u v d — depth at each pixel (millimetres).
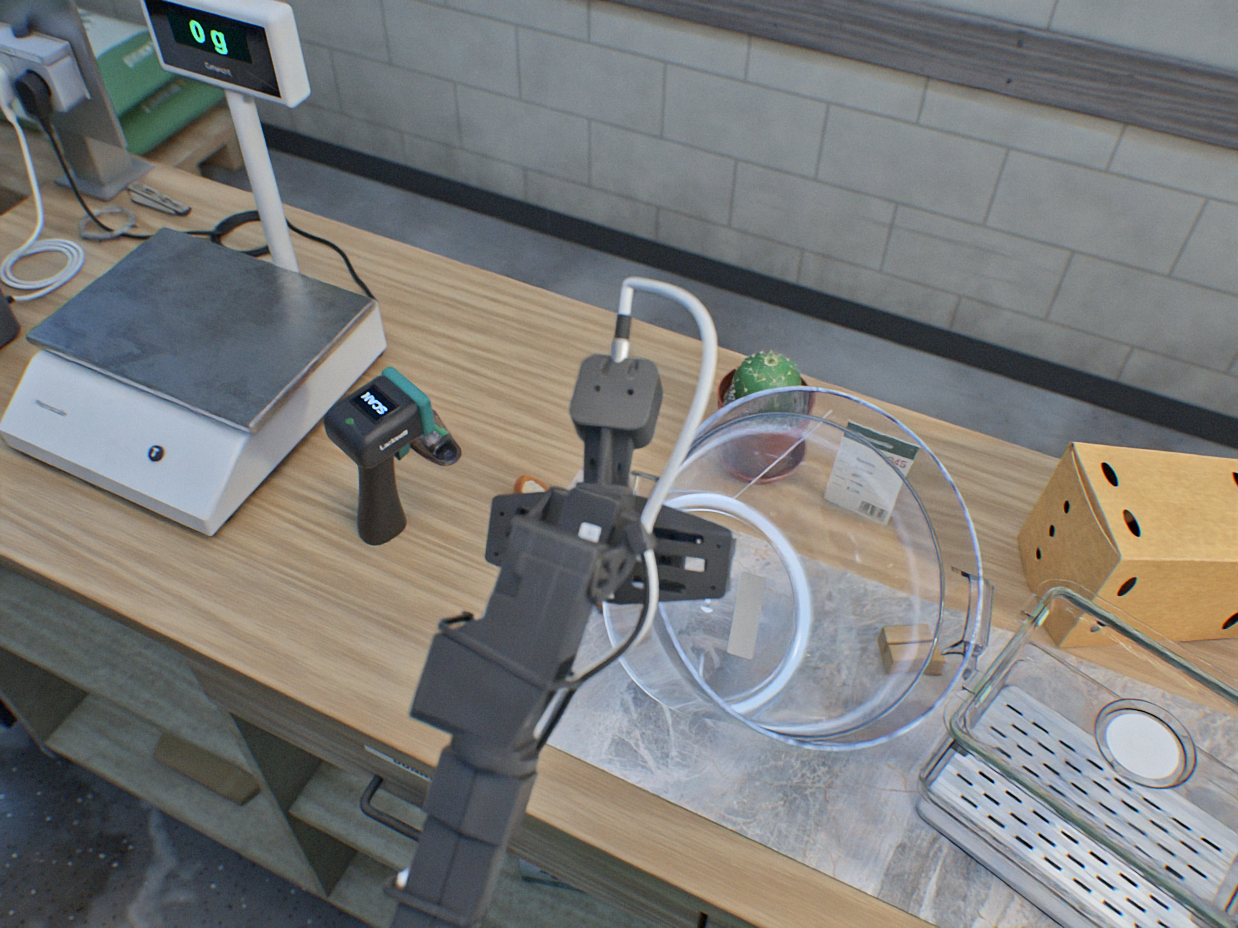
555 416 1262
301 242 1480
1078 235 2317
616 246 2938
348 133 3109
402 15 2731
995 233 2402
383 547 1132
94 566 1112
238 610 1078
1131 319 2396
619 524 573
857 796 951
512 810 521
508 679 519
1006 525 1159
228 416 1113
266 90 1100
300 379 1155
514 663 518
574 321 1375
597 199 2856
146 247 1299
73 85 1372
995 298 2516
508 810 521
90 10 3247
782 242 2681
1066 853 912
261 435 1140
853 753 978
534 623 517
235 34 1065
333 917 1780
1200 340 2356
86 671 1531
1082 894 886
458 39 2704
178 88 3054
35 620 1587
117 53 2894
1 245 1469
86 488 1182
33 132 3092
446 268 1445
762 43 2343
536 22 2566
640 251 2911
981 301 2539
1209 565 962
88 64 1360
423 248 2980
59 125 1478
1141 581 974
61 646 1558
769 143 2505
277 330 1202
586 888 1047
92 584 1097
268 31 1044
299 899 1798
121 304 1229
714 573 620
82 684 1517
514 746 521
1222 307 2282
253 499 1174
